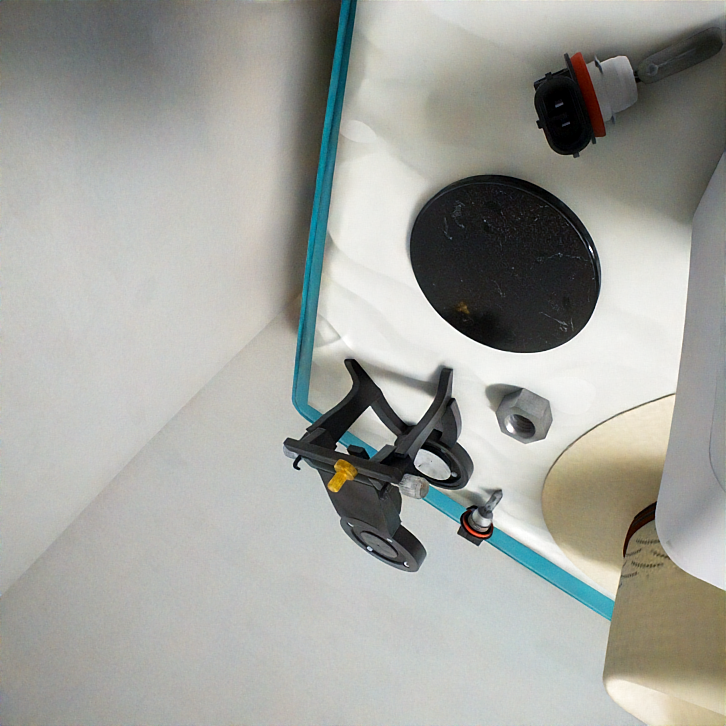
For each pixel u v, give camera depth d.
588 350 0.228
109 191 0.280
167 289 0.403
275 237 0.525
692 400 0.076
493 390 0.292
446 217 0.215
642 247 0.175
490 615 0.499
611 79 0.126
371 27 0.172
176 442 0.537
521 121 0.169
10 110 0.197
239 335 0.592
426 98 0.184
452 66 0.168
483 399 0.303
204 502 0.507
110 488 0.491
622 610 0.246
